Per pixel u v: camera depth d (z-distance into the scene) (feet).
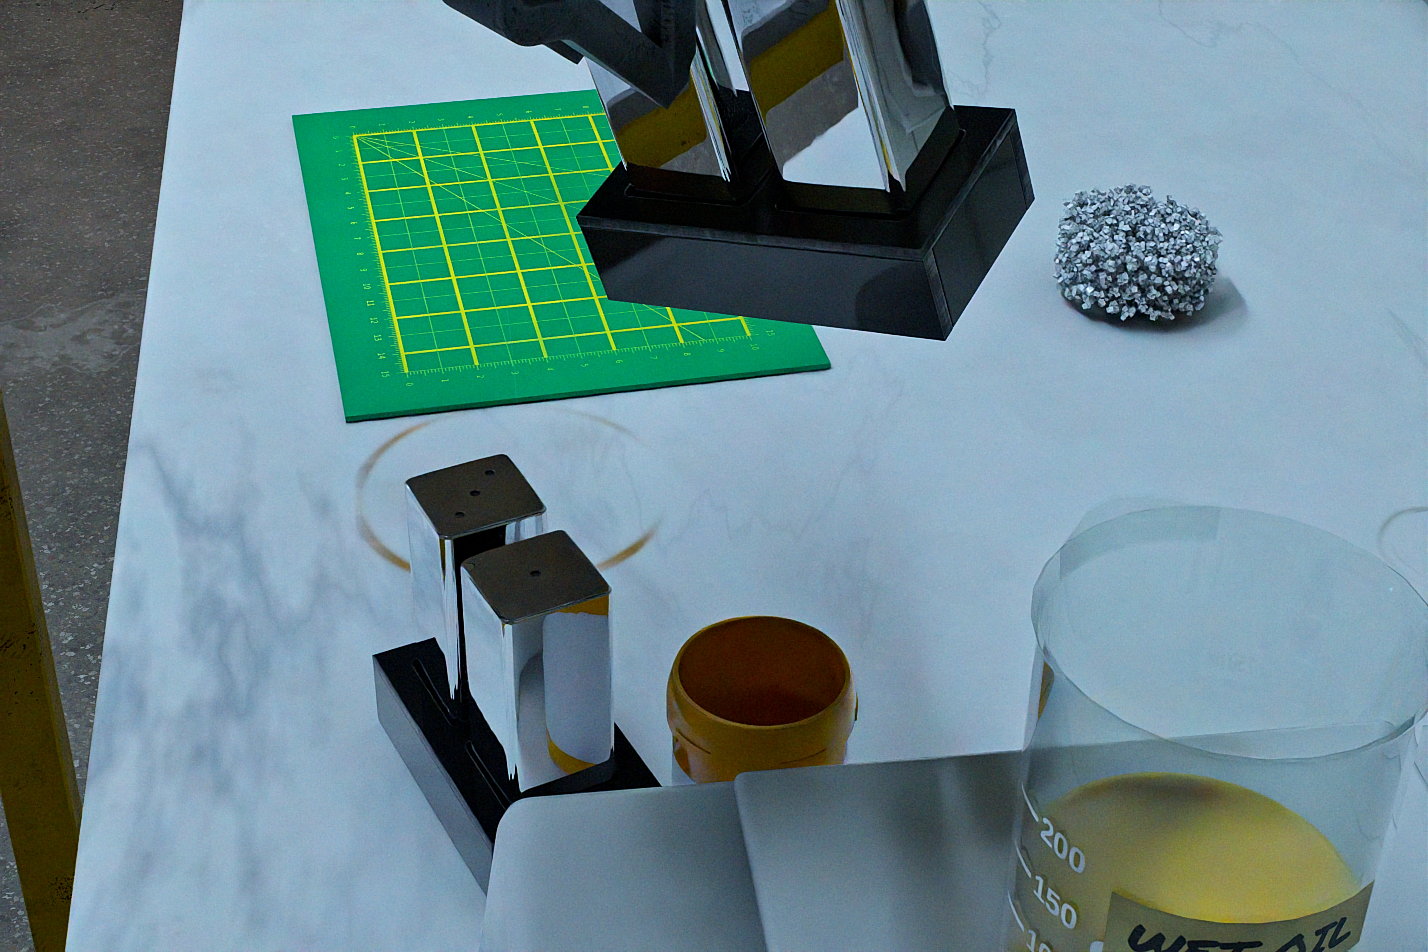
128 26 10.568
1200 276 2.836
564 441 2.639
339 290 2.888
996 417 2.692
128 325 8.449
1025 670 2.319
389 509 2.527
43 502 7.546
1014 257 2.999
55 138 9.651
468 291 2.891
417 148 3.205
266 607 2.384
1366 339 2.846
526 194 3.100
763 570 2.447
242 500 2.537
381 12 3.597
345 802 2.149
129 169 9.437
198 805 2.143
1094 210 2.889
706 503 2.545
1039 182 3.169
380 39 3.516
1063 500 2.559
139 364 2.764
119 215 9.121
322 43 3.501
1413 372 2.785
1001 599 2.413
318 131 3.243
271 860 2.086
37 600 3.564
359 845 2.103
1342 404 2.726
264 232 3.025
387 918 2.030
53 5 10.746
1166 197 3.139
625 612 2.386
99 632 7.005
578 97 3.342
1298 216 3.100
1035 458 2.625
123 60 10.275
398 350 2.776
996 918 1.591
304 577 2.426
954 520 2.525
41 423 7.921
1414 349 2.828
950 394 2.731
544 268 2.940
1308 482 2.594
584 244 2.992
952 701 2.279
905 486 2.576
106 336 8.385
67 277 8.724
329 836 2.112
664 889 1.663
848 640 2.354
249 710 2.253
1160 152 3.247
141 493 2.545
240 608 2.382
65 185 9.317
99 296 8.614
